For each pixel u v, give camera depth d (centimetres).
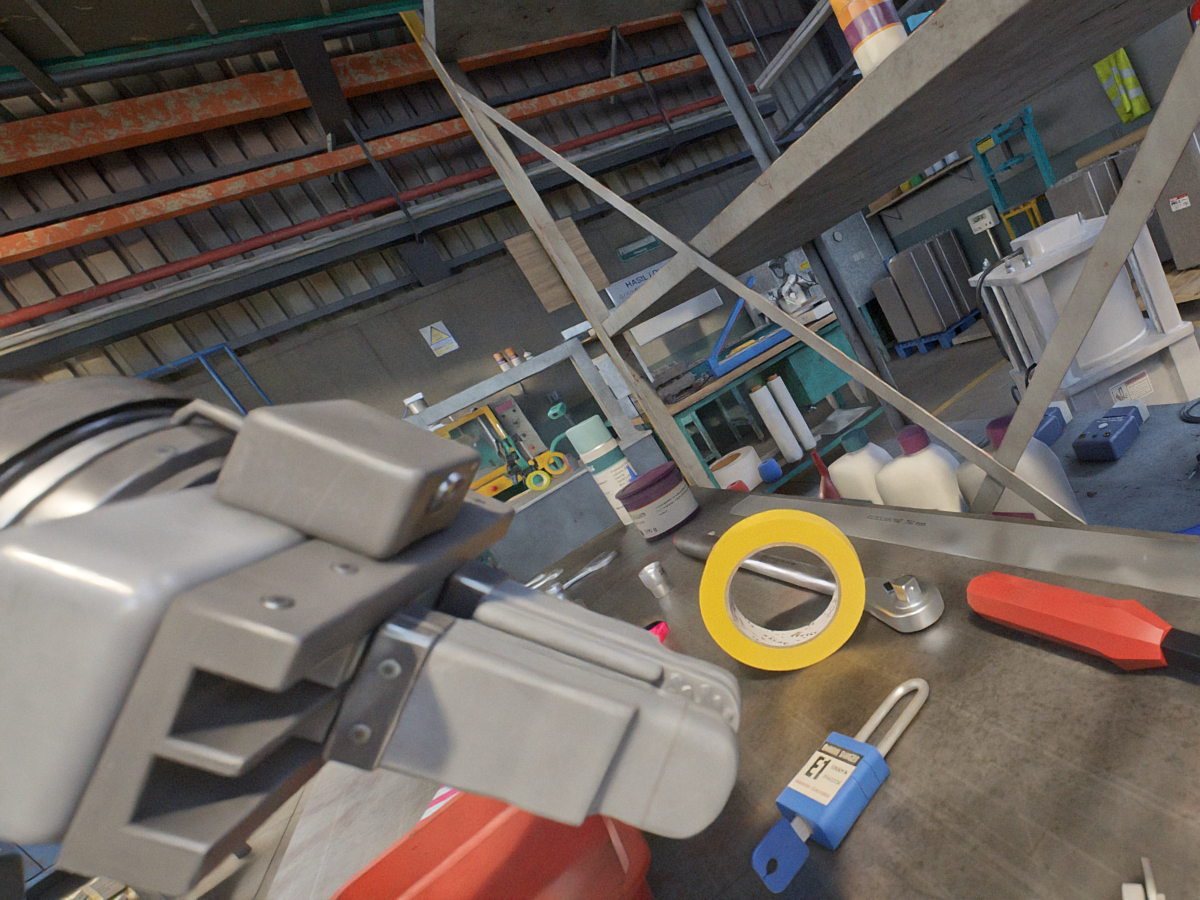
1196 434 88.2
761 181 57.1
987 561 46.6
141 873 10.2
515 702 13.5
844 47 723.9
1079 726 29.8
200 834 10.5
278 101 436.6
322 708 12.3
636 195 596.4
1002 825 27.2
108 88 403.0
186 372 434.3
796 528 42.9
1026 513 62.9
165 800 10.7
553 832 41.5
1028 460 61.4
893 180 99.0
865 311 607.1
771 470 345.0
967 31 35.3
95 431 12.5
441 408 283.7
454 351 499.4
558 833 41.2
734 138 670.0
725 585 43.2
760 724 41.8
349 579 12.3
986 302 209.9
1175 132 30.1
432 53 105.5
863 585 44.4
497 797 13.7
